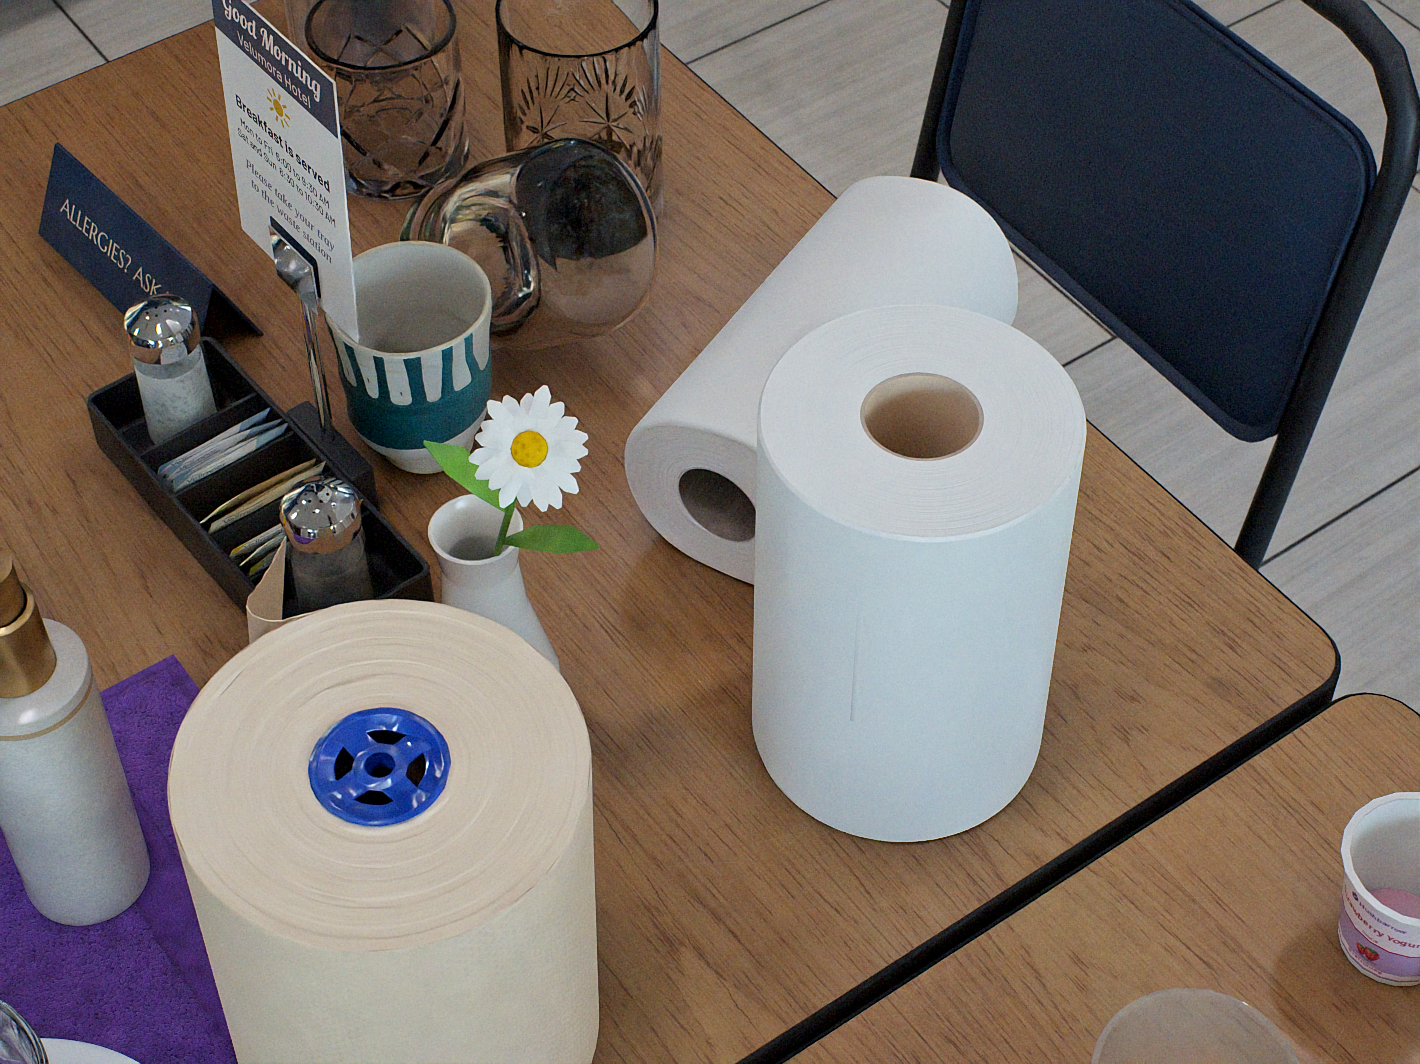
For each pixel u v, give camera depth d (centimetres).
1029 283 243.6
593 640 118.3
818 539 97.7
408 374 117.8
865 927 107.8
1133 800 112.2
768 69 265.5
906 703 103.0
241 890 86.4
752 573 119.4
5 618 94.3
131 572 121.2
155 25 271.0
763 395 100.4
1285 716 115.5
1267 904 108.5
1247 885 109.2
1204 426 230.9
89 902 106.1
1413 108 130.4
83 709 98.5
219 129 143.1
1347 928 105.3
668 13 272.0
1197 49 141.0
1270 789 112.5
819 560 98.5
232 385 127.5
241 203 115.9
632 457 118.4
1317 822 111.3
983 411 99.8
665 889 109.1
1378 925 102.4
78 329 132.3
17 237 137.1
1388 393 233.7
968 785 108.3
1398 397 233.4
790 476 97.5
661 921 108.1
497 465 94.5
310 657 92.7
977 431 99.1
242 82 109.2
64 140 142.5
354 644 93.1
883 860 110.1
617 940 107.4
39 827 101.7
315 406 128.5
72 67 266.3
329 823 88.2
